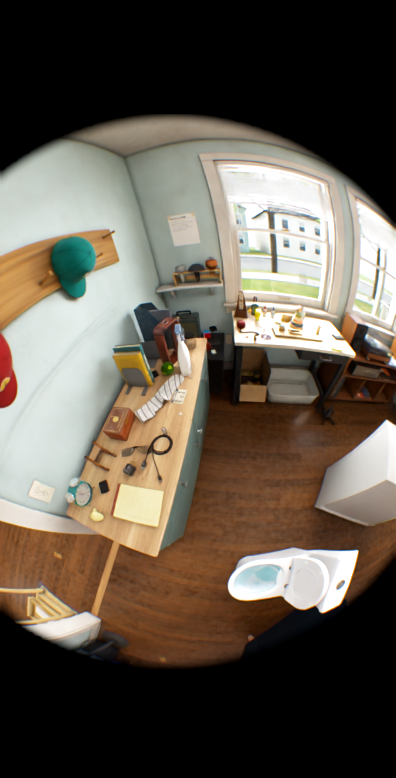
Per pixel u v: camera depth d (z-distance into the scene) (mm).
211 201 680
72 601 447
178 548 862
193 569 727
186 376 877
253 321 1173
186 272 1118
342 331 945
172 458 605
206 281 1220
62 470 550
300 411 1349
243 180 438
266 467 1126
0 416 324
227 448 1319
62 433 567
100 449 669
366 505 374
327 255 681
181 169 463
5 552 646
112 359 860
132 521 465
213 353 1358
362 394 1110
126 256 828
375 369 784
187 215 819
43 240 313
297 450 1129
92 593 566
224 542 831
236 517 938
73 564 762
